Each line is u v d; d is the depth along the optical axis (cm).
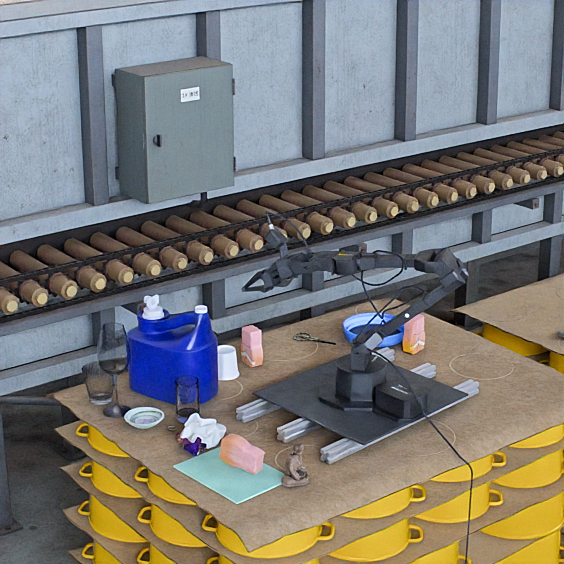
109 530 330.8
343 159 486.0
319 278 495.5
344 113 488.7
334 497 279.5
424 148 510.6
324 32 463.9
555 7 544.1
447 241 543.1
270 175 466.7
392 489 285.4
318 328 368.8
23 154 410.4
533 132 558.1
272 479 285.9
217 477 286.8
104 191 425.8
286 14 459.1
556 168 512.6
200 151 422.6
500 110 541.3
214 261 462.1
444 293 303.1
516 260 694.2
